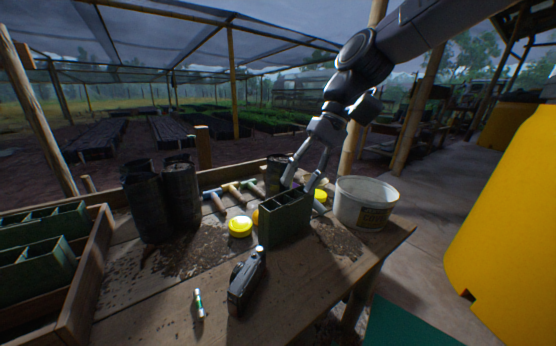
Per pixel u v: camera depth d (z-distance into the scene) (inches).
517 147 30.55
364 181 23.86
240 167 31.63
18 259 10.03
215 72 323.93
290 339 11.12
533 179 26.79
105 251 16.30
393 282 39.56
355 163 109.78
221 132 158.07
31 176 86.42
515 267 28.03
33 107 26.40
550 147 25.17
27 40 143.94
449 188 81.50
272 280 14.70
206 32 145.01
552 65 460.30
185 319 11.99
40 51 180.54
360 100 6.98
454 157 125.20
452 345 15.17
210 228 20.24
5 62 23.51
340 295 13.68
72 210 15.51
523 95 130.71
